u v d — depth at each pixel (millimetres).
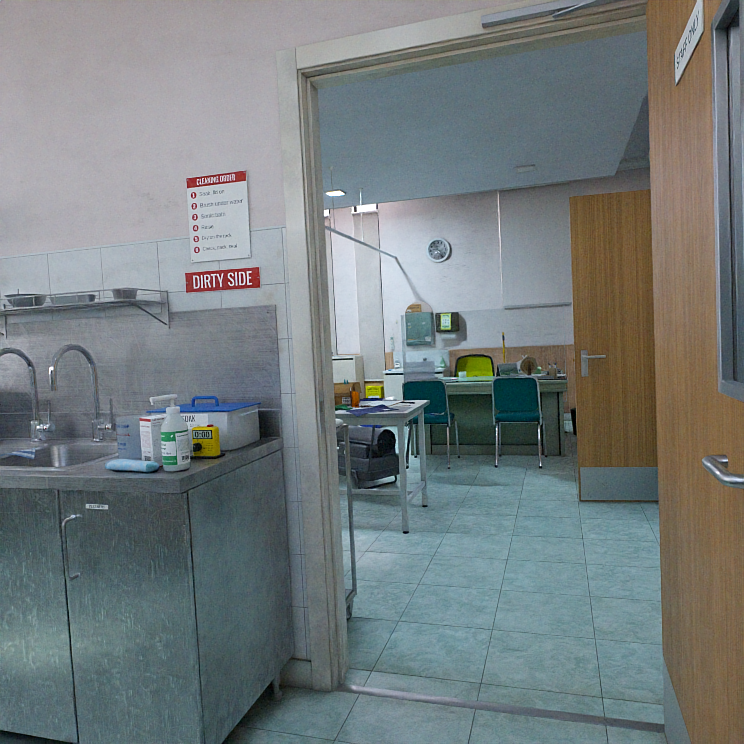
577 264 4184
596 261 4157
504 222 8092
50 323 2392
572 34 1835
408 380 5571
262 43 2064
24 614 1746
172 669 1611
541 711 1969
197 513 1620
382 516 4195
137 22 2197
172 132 2186
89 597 1675
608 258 4140
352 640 2498
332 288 8849
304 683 2170
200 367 2211
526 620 2593
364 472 4825
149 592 1616
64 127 2319
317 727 1950
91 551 1662
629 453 4193
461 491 4746
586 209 4149
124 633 1648
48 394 2418
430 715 1982
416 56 1956
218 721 1684
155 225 2232
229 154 2127
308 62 2006
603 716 1932
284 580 2108
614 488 4226
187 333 2217
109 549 1644
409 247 8504
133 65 2214
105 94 2256
